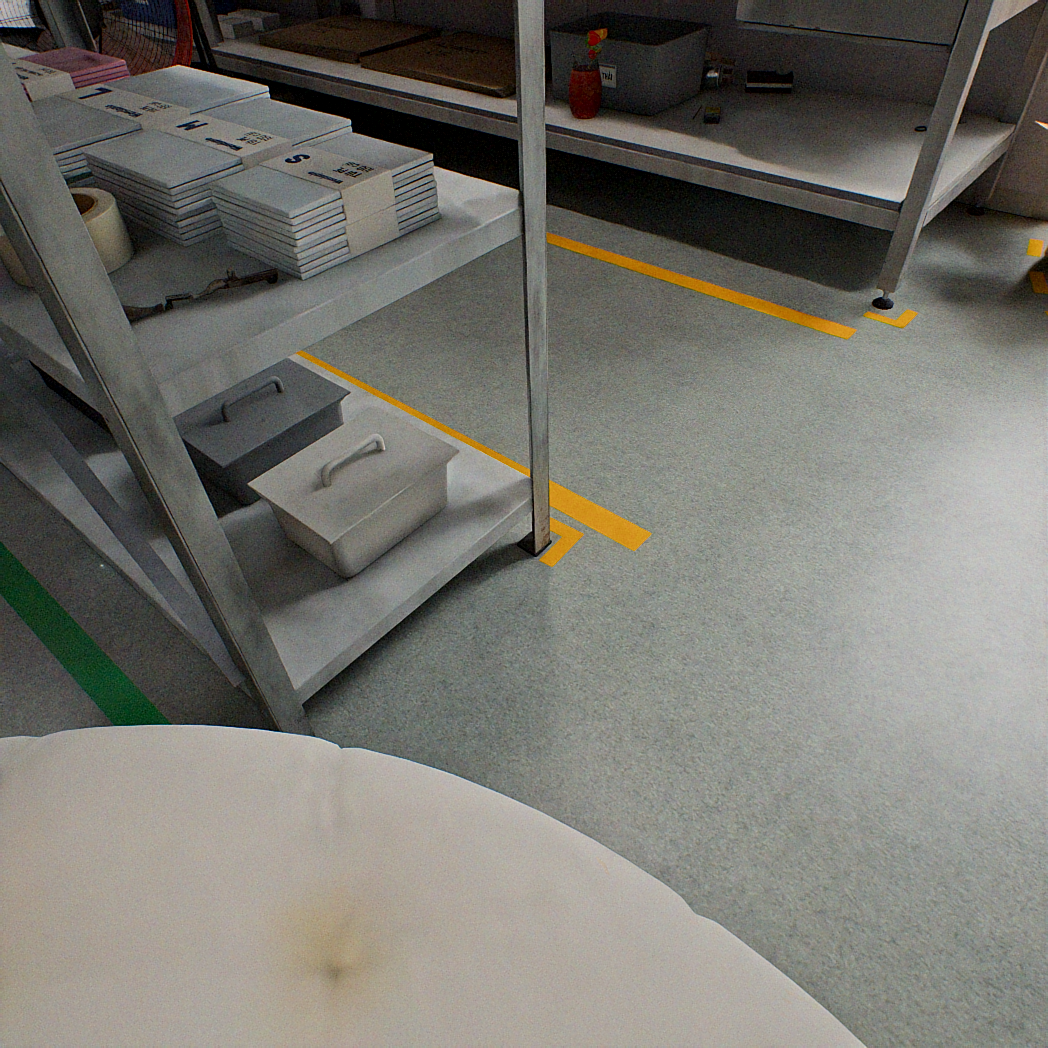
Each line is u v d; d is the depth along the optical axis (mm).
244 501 1031
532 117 702
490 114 1999
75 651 1018
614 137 1800
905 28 1303
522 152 714
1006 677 936
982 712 902
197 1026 271
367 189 655
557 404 1392
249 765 351
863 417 1330
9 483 1284
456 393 1431
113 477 1096
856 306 1613
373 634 887
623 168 2260
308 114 800
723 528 1143
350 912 316
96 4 2117
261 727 923
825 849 793
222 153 718
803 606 1028
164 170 690
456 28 2736
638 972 280
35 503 1244
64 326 480
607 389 1422
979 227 1873
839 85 2024
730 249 1835
